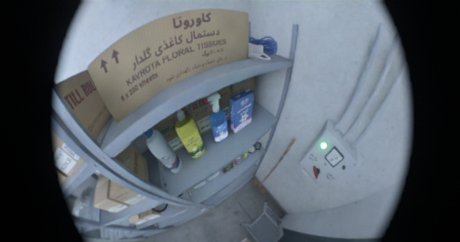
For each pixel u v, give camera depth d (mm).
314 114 404
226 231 926
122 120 126
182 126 334
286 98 558
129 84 116
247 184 1474
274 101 662
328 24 147
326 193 365
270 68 299
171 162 353
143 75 134
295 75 435
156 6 169
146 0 119
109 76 68
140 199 242
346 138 224
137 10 119
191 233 840
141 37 91
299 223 539
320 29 191
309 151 402
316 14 166
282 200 993
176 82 205
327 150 289
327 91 291
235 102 452
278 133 738
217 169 440
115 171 93
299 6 205
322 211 377
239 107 489
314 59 294
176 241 673
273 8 317
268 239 554
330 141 268
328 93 289
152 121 148
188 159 470
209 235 861
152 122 148
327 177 294
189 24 144
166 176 387
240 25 215
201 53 206
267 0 307
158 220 408
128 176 129
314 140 419
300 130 531
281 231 586
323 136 302
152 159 441
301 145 552
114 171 96
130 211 179
